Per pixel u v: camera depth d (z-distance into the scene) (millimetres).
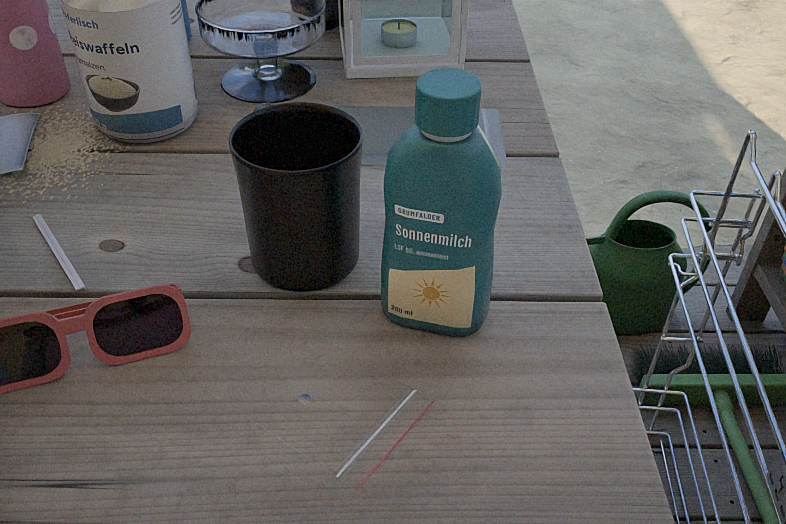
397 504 404
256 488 410
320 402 455
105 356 469
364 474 418
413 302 481
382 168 645
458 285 463
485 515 400
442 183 419
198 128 690
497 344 493
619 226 1432
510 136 687
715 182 1960
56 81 714
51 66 704
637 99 2292
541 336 499
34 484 411
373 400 457
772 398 1387
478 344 492
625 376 474
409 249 454
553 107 2252
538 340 496
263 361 479
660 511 403
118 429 438
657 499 409
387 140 679
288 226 483
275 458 425
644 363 1413
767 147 2092
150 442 432
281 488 410
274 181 459
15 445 429
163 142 672
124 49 606
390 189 435
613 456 429
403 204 435
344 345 490
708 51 2549
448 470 420
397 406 453
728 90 2344
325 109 514
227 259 553
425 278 466
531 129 697
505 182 632
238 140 492
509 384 467
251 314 510
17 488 409
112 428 439
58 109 712
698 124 2181
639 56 2521
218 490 409
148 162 647
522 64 796
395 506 403
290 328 501
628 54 2530
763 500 1212
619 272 1449
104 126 660
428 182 421
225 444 431
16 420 442
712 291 1644
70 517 396
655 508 404
